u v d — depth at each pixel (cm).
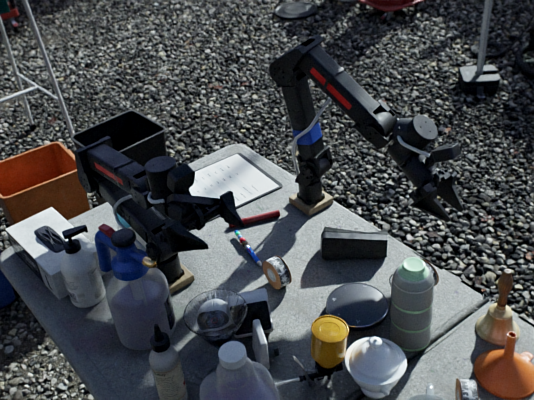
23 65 451.6
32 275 161.3
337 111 366.3
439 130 338.5
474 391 116.3
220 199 128.6
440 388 125.4
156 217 148.7
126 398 129.8
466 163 314.1
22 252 161.3
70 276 144.9
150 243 146.5
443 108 356.2
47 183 246.5
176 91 402.0
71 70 438.3
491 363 125.0
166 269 149.5
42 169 270.3
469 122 343.5
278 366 132.5
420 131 139.5
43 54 311.0
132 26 489.5
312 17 474.6
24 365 238.2
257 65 421.0
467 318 138.9
